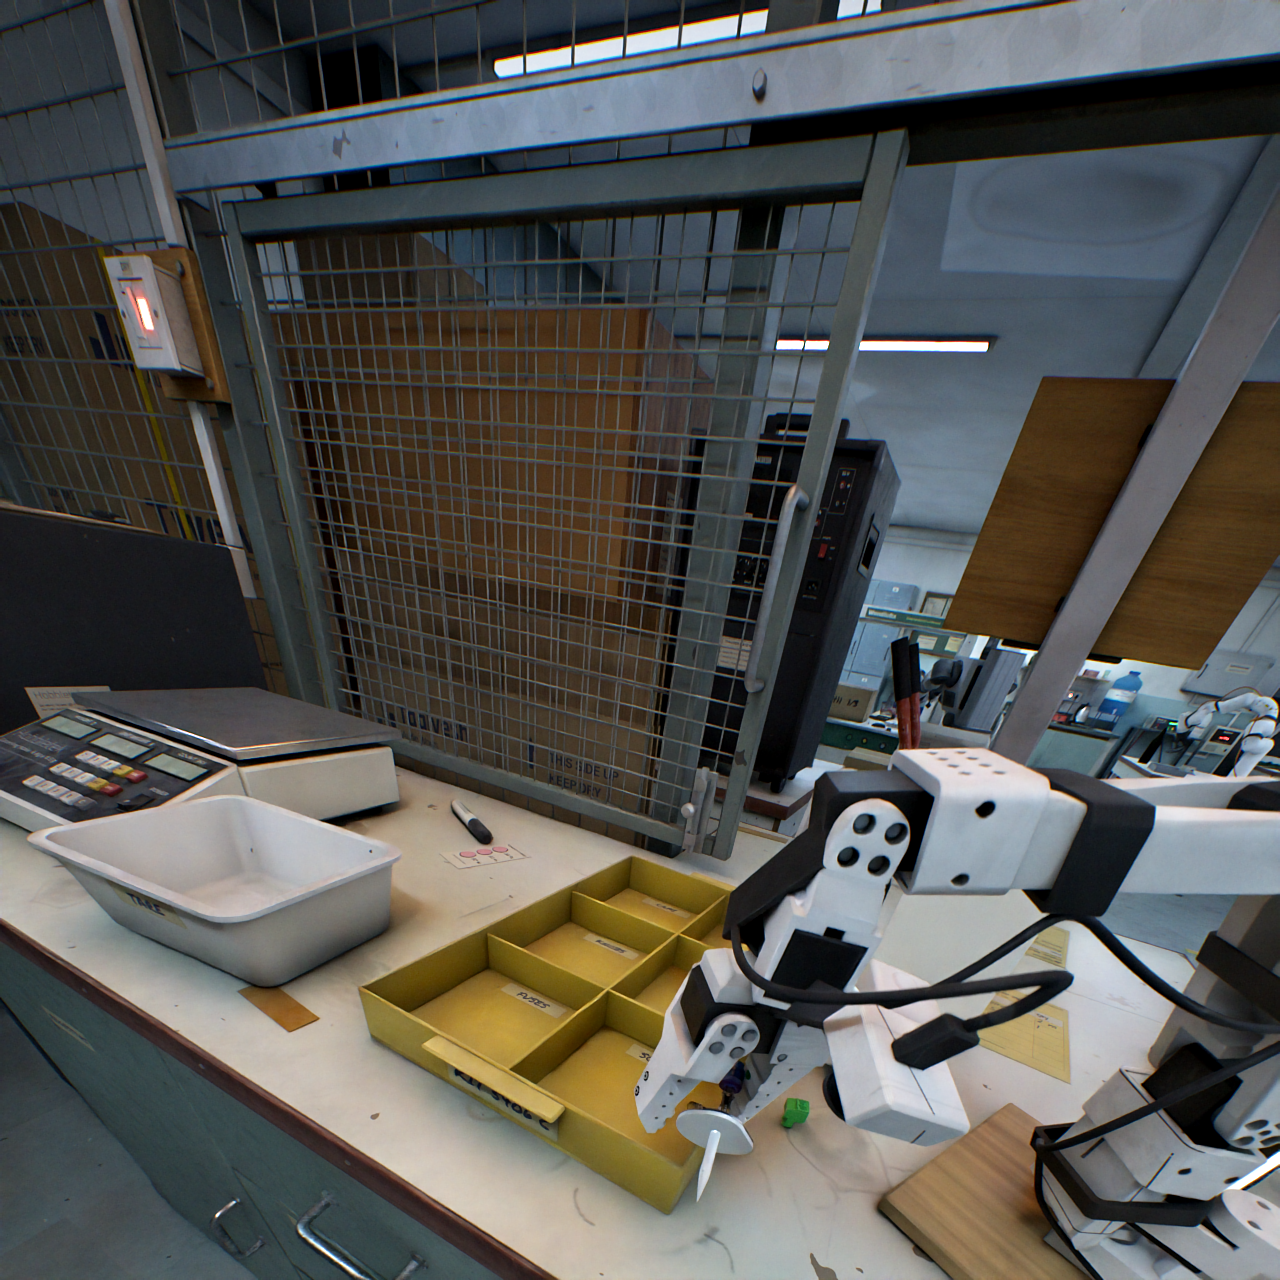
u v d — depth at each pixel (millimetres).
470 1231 271
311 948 405
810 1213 309
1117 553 1125
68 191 1311
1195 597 1174
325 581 1471
